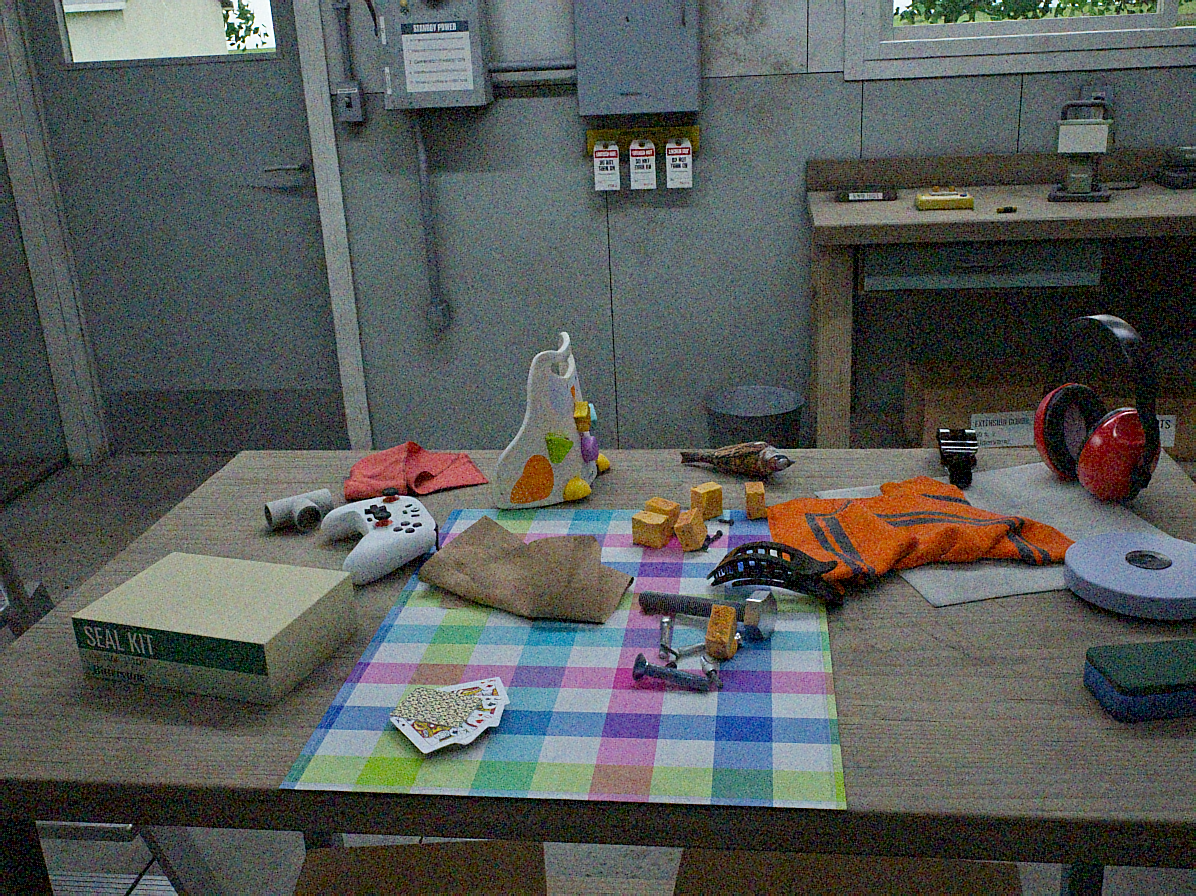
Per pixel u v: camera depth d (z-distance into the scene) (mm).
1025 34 3430
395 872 1462
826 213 3187
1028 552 1174
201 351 4167
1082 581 1092
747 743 914
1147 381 1240
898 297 3686
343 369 3988
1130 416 1269
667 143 3575
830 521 1260
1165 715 917
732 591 1157
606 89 3481
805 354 3785
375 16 3490
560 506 1388
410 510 1286
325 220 3820
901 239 3000
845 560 1159
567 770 892
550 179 3698
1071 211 3023
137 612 1047
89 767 930
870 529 1218
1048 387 1412
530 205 3734
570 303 3825
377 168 3755
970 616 1090
